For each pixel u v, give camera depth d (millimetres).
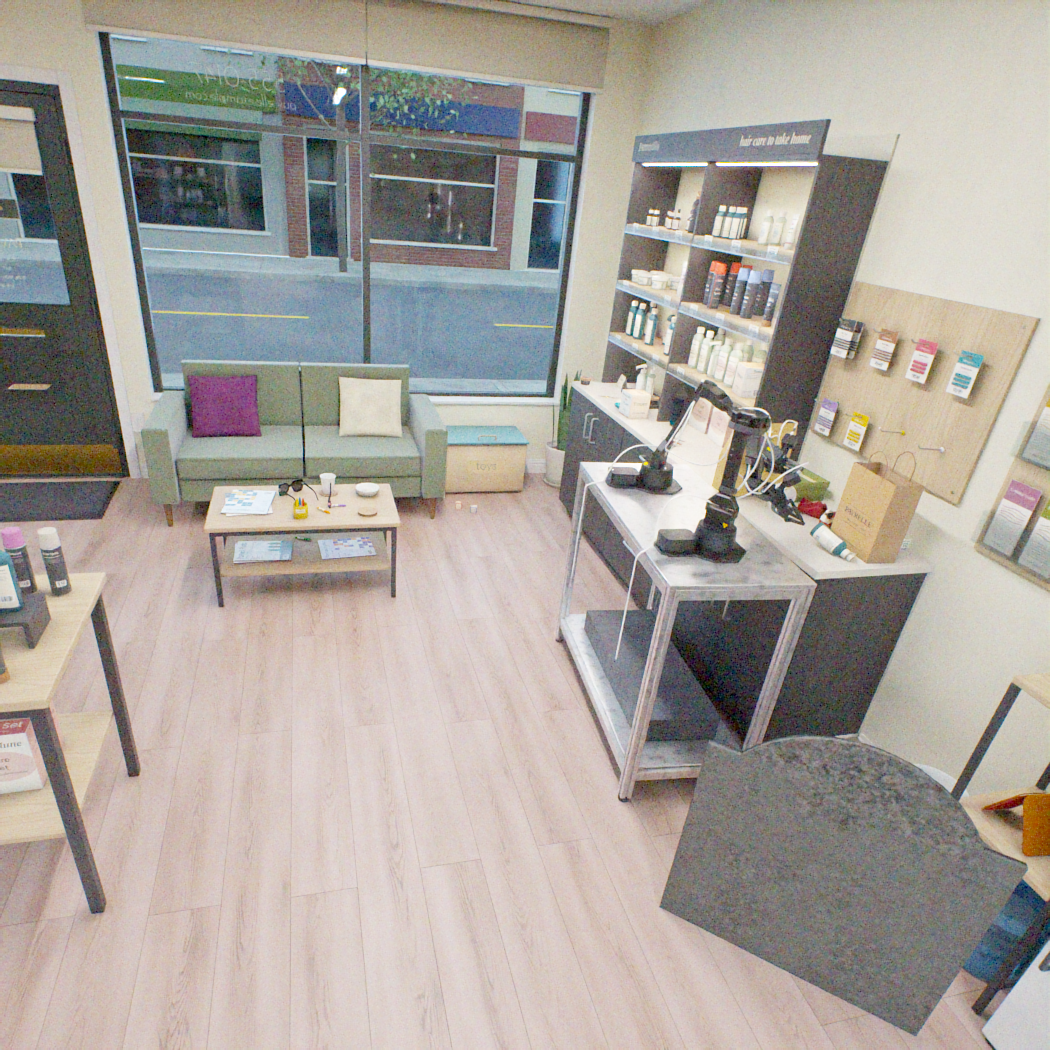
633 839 2360
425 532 4285
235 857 2178
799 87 2946
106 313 4153
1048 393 2003
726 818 1886
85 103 3677
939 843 1615
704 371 3373
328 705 2831
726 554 2254
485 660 3182
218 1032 1737
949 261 2304
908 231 2453
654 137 3532
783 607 2482
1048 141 1984
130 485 4551
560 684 3070
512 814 2413
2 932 1914
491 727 2792
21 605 1754
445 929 2023
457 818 2380
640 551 2296
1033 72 2016
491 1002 1852
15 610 1745
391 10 3768
